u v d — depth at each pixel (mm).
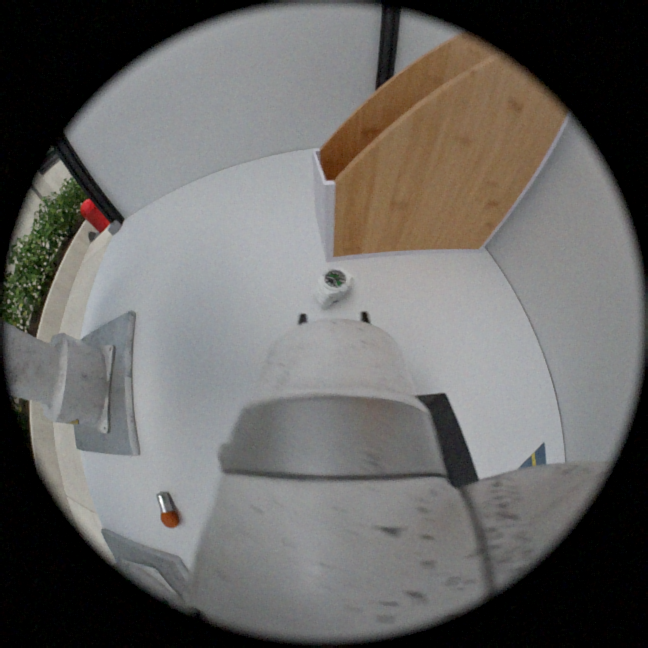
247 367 192
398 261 240
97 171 181
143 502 117
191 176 352
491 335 199
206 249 258
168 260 255
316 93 259
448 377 183
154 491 128
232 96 215
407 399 51
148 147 226
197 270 243
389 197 158
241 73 171
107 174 208
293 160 364
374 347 81
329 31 109
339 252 225
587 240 82
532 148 77
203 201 315
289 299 221
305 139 370
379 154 117
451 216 181
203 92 179
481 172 122
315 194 223
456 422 112
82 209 1135
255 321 211
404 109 125
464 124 82
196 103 195
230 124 276
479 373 182
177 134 239
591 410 88
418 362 191
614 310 61
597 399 81
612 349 65
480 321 207
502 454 142
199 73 134
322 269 236
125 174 243
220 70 147
